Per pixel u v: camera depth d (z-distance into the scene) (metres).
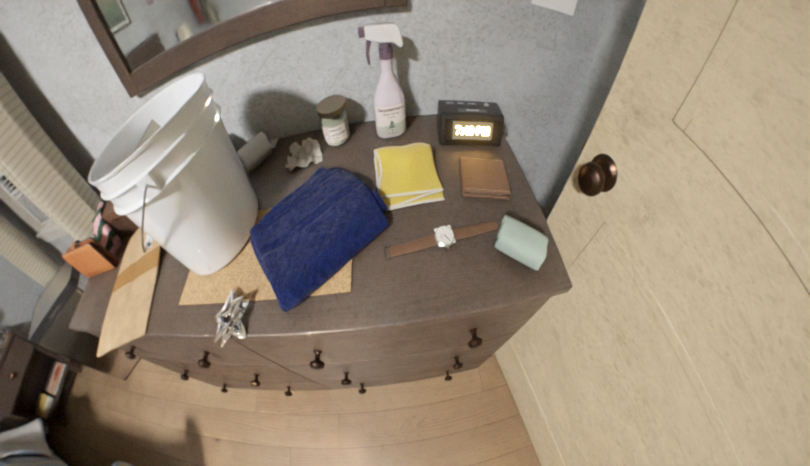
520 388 0.865
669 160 0.236
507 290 0.361
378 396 0.981
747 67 0.108
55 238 0.552
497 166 0.487
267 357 0.461
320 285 0.355
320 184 0.447
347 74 0.527
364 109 0.601
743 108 0.124
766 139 0.106
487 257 0.393
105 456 0.608
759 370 0.126
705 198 0.193
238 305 0.320
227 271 0.377
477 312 0.350
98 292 0.335
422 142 0.557
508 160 0.524
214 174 0.303
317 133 0.595
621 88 0.282
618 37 0.430
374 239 0.415
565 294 0.532
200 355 0.446
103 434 0.662
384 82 0.475
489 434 0.884
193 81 0.307
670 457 0.260
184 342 0.372
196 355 0.447
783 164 0.092
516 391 0.905
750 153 0.127
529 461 0.809
